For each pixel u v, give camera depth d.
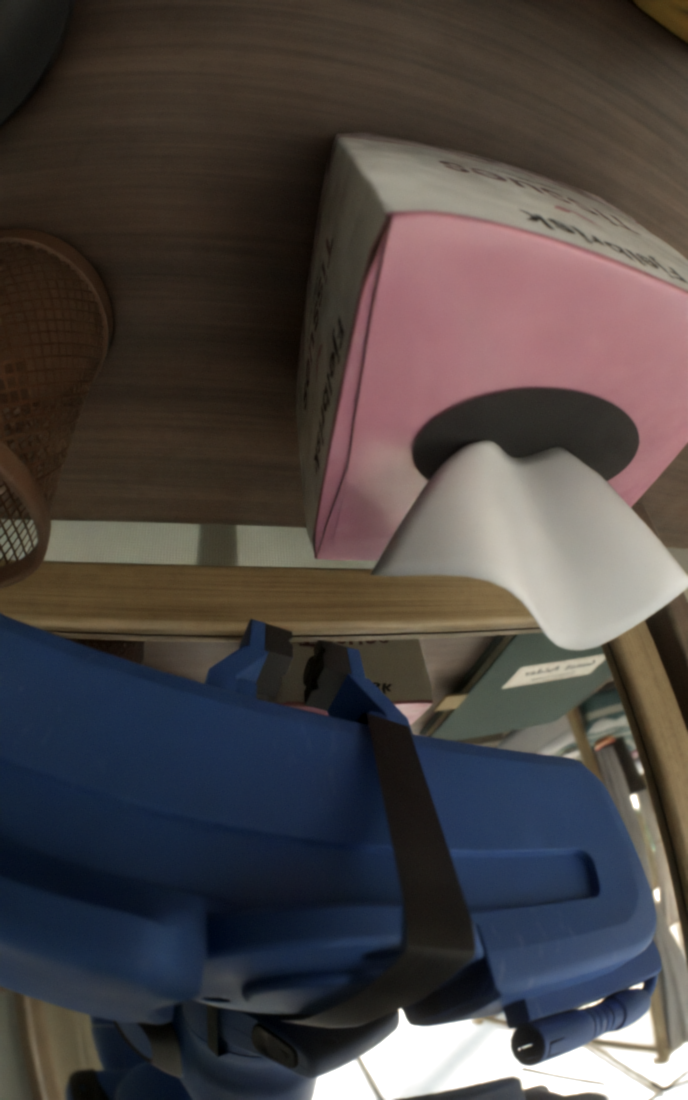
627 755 0.225
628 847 0.110
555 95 0.099
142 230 0.130
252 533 0.358
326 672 0.151
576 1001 0.073
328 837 0.085
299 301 0.168
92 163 0.104
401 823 0.084
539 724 0.225
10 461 0.093
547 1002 0.072
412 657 0.231
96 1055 0.092
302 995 0.062
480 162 0.109
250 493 0.262
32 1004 0.097
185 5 0.066
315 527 0.144
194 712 0.099
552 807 0.116
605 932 0.080
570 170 0.124
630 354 0.096
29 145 0.090
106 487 0.238
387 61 0.092
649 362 0.098
